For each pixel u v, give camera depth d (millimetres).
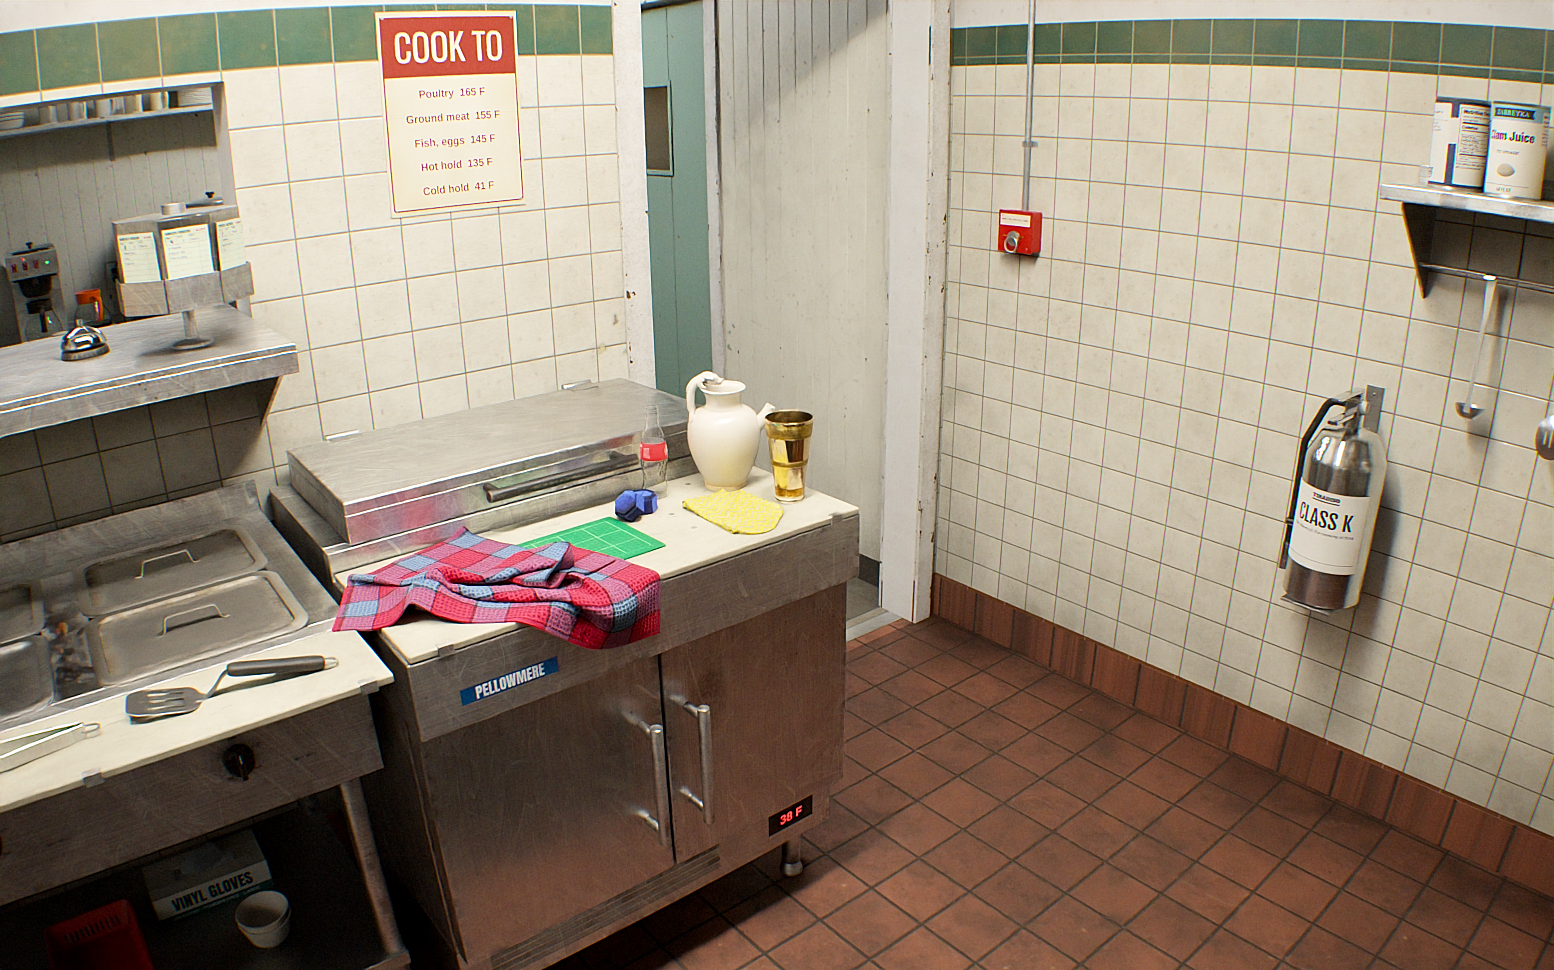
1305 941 1946
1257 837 2273
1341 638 2292
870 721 2807
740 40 3443
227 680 1289
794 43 3242
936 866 2244
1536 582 1895
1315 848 2217
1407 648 2162
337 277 1882
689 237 4058
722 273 3855
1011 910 2101
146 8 1507
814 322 3516
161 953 1639
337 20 1731
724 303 3892
